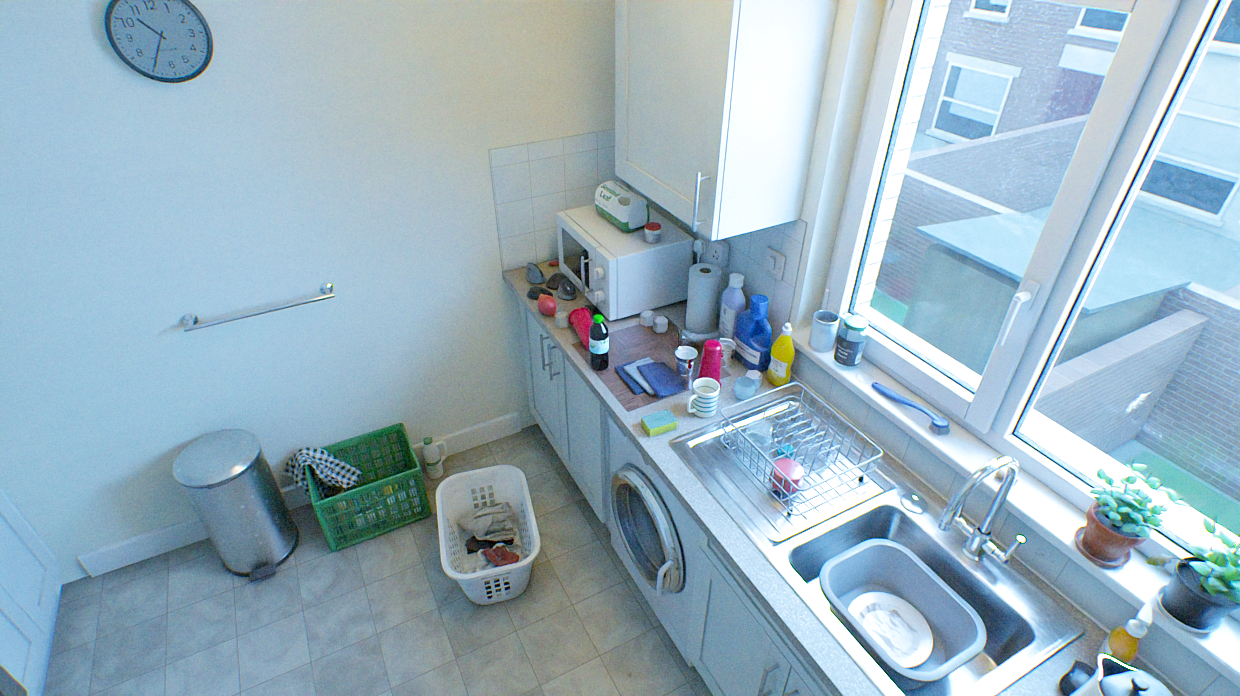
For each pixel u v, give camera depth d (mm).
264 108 2066
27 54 1748
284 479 2808
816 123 1795
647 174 2065
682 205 1924
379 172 2332
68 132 1872
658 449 1905
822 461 1867
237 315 2291
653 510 2059
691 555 1994
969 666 1552
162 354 2307
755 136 1719
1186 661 1310
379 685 2252
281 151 2152
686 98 1772
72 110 1851
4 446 2222
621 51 1991
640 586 2516
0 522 2189
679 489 1780
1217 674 1265
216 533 2457
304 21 1997
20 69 1757
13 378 2129
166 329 2270
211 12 1882
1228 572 1186
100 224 2022
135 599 2525
